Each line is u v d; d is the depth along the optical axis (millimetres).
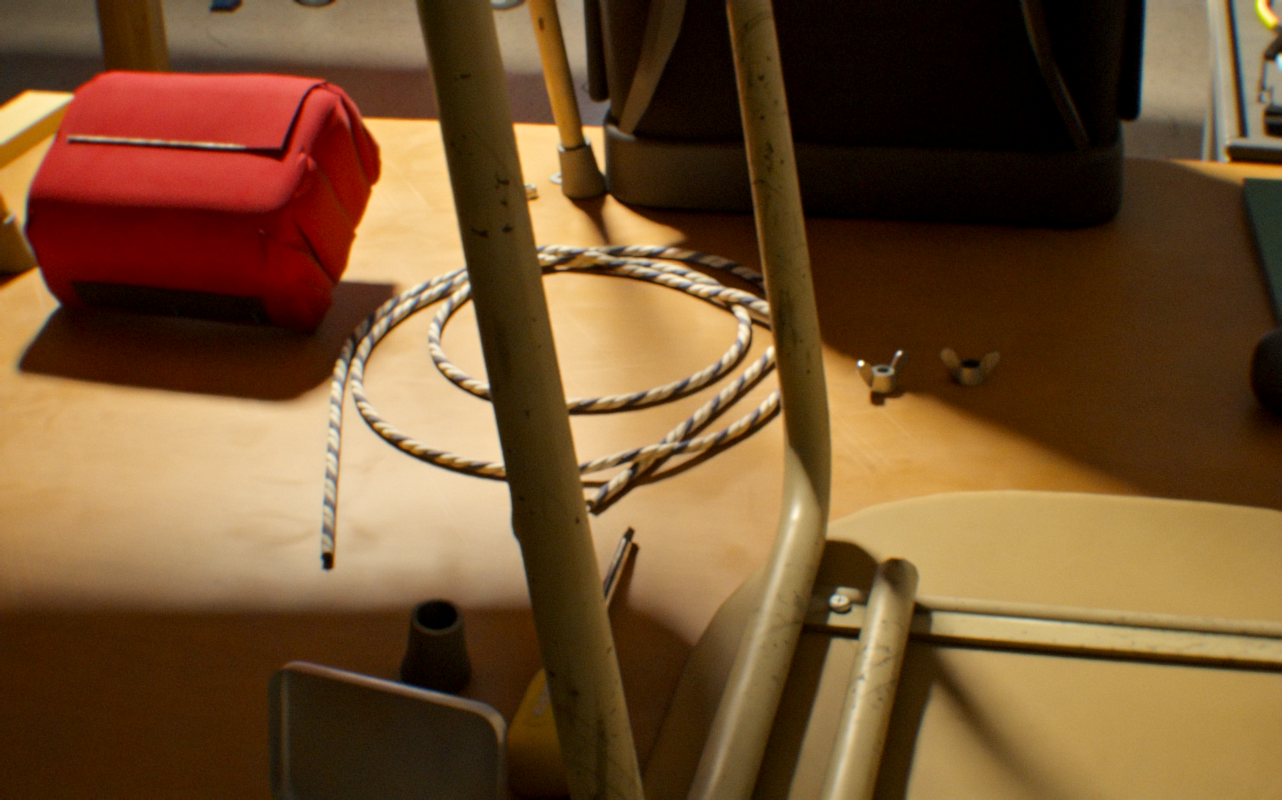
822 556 886
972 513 899
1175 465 982
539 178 1342
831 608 844
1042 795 737
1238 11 1638
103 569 935
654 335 1130
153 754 809
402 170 1366
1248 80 1486
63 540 959
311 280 1126
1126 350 1092
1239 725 766
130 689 849
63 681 855
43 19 4282
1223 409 1030
